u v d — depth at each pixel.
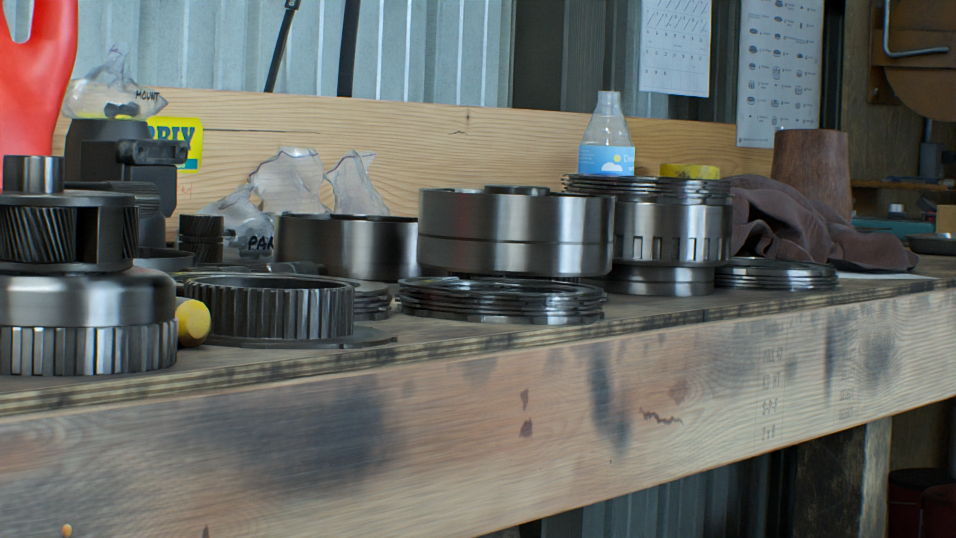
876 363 2.291
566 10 3.327
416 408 1.459
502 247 1.810
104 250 1.225
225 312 1.414
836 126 4.681
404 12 3.100
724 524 4.280
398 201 2.860
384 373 1.421
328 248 2.017
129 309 1.207
